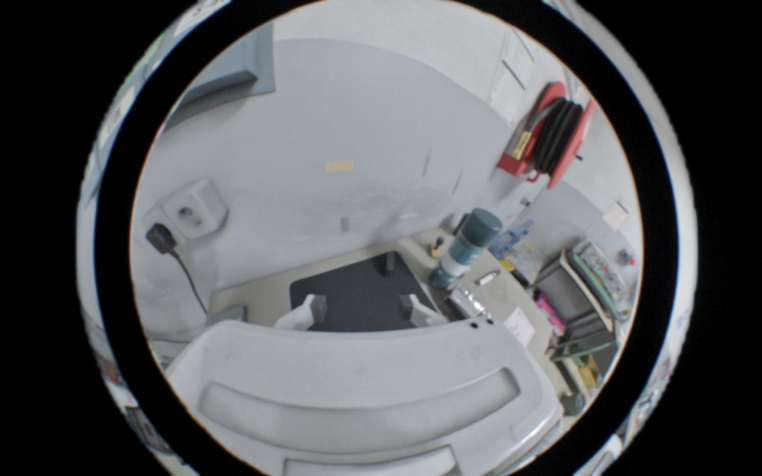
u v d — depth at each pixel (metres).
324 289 0.321
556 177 0.346
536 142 0.347
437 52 0.117
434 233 0.529
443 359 0.055
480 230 0.199
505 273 0.434
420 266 0.412
